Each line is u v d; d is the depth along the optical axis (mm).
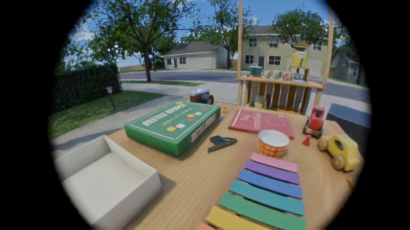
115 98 3839
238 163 265
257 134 372
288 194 166
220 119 476
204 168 254
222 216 145
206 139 354
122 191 189
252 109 571
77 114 2494
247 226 131
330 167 223
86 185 185
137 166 219
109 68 4074
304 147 300
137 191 154
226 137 337
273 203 156
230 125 404
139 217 153
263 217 139
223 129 405
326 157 254
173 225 148
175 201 185
